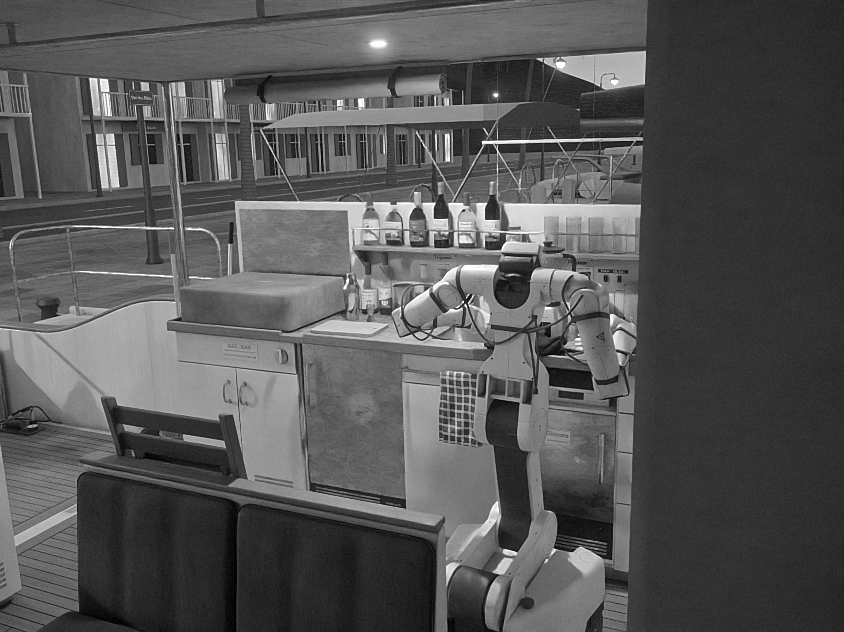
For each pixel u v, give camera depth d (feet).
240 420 12.020
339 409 11.322
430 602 5.871
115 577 7.099
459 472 10.617
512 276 7.930
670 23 0.501
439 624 6.015
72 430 16.222
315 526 6.207
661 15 0.508
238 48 9.544
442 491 10.789
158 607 6.895
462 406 10.172
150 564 6.882
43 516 12.419
